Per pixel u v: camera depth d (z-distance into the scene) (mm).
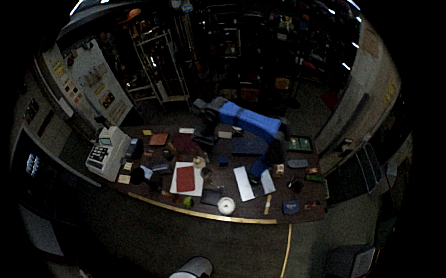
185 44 3057
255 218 598
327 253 755
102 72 1325
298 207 560
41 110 512
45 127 650
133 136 1080
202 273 752
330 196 1057
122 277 626
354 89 322
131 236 1348
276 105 2097
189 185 743
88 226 1397
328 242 860
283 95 2443
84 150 1521
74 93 678
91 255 739
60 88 482
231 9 1913
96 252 894
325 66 2232
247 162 784
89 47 857
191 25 1911
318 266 703
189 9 1587
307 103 2233
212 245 1237
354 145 525
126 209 1592
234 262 1077
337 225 938
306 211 546
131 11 1404
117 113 1880
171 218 1479
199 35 2211
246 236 1241
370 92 199
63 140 1056
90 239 1072
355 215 856
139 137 1056
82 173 1461
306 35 1671
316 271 664
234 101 2134
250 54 1360
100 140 858
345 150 513
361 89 262
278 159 351
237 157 813
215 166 803
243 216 616
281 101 2143
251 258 1070
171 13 2097
